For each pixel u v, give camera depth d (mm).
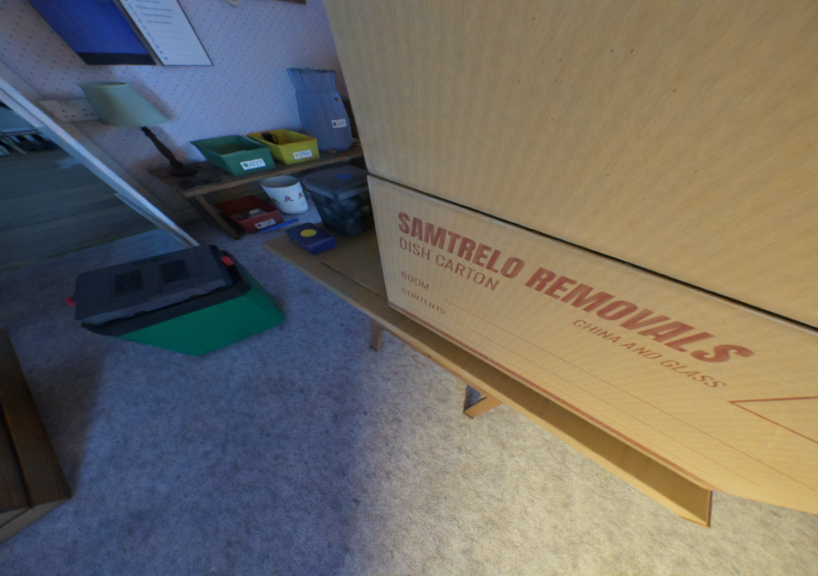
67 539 627
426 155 129
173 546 629
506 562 643
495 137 101
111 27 988
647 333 137
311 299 1237
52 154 2299
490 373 307
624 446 258
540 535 683
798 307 89
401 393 935
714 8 52
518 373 282
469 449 818
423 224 177
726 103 61
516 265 155
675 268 103
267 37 1338
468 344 303
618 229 103
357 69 112
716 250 89
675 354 137
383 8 87
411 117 116
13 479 635
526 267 151
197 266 775
